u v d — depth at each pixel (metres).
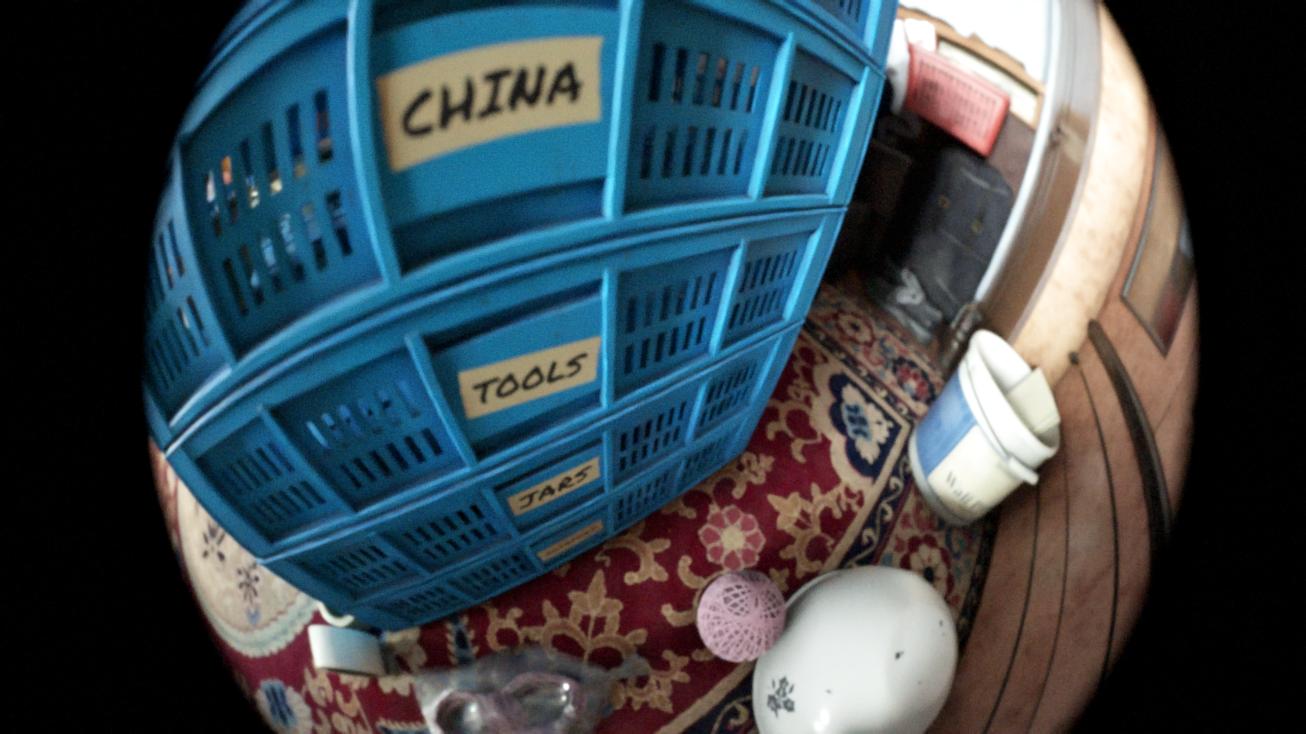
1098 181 0.188
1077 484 0.200
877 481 0.529
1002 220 0.703
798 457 0.553
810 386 0.679
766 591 0.321
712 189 0.186
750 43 0.136
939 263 0.949
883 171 0.921
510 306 0.146
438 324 0.125
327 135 0.213
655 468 0.351
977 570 0.381
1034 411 0.358
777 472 0.529
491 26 0.072
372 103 0.061
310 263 0.073
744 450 0.552
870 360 0.773
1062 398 0.354
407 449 0.152
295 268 0.108
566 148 0.119
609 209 0.148
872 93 0.204
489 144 0.099
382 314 0.103
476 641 0.281
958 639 0.293
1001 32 0.614
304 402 0.092
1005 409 0.336
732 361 0.316
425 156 0.085
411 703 0.181
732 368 0.339
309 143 0.052
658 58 0.407
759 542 0.442
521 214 0.129
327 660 0.113
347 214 0.078
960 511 0.433
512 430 0.200
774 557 0.426
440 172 0.093
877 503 0.497
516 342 0.160
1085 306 0.304
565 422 0.221
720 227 0.198
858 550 0.435
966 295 0.900
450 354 0.138
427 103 0.075
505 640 0.294
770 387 0.426
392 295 0.102
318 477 0.106
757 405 0.442
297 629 0.142
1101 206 0.201
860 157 0.248
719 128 0.162
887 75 0.900
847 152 0.231
